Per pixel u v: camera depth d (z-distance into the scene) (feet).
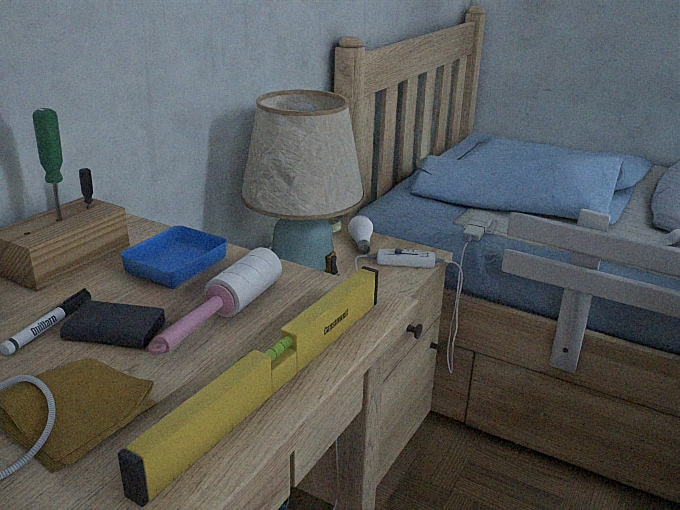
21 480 1.868
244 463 1.953
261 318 2.670
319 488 4.687
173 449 1.843
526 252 5.022
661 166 6.902
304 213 3.886
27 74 2.946
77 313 2.571
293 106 3.965
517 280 5.064
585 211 4.449
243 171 4.540
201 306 2.524
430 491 5.205
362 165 5.751
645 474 5.065
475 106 7.998
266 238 5.001
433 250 4.978
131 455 1.744
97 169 3.426
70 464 1.911
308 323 2.344
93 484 1.863
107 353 2.428
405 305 2.790
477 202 5.677
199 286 2.890
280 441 2.040
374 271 2.711
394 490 5.206
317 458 2.610
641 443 4.982
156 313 2.586
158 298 2.790
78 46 3.142
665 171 6.751
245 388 2.082
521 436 5.518
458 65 7.241
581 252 4.512
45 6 2.940
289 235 4.192
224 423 2.031
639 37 6.829
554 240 4.575
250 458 1.971
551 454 5.434
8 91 2.886
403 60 5.911
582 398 5.091
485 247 5.147
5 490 1.833
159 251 3.142
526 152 7.134
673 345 4.651
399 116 6.583
